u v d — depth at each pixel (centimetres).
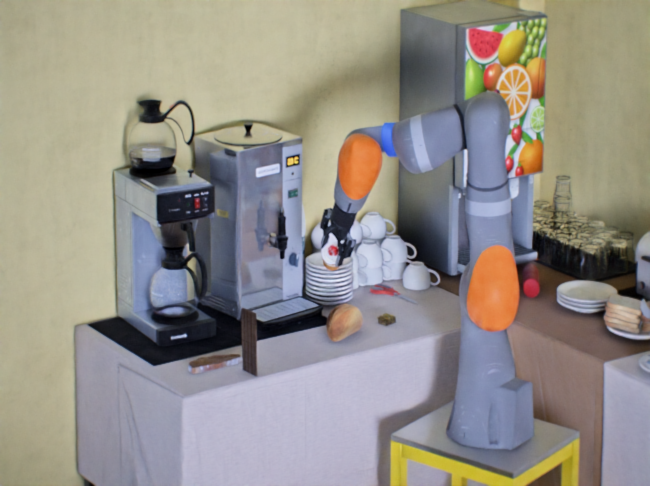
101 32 604.5
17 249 600.6
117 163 615.9
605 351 596.1
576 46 696.4
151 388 574.8
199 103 629.8
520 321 621.4
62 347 615.9
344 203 573.3
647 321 607.5
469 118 555.7
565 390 604.5
